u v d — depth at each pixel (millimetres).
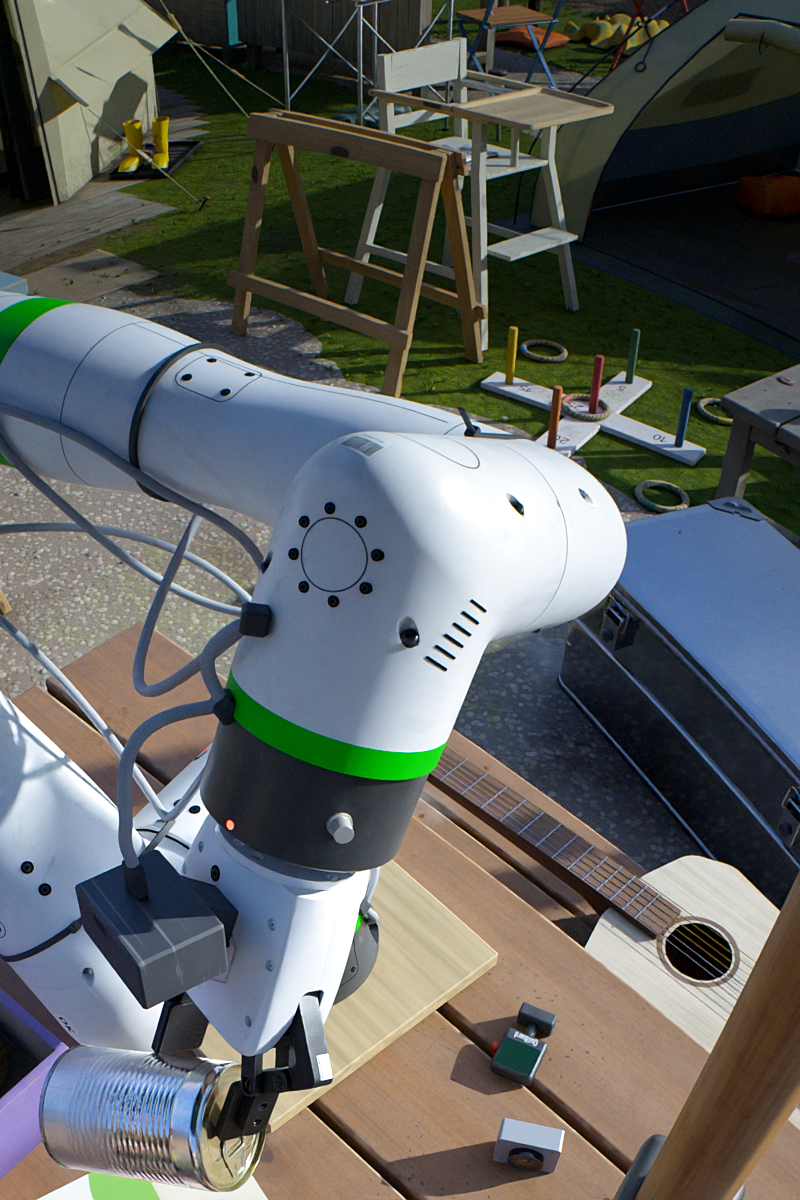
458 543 452
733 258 3338
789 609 1875
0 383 640
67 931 777
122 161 3894
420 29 3938
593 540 546
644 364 2886
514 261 3233
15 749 741
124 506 2575
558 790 2140
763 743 1754
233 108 4289
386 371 2722
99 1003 810
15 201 3707
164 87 4568
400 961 1076
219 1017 631
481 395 2779
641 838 2087
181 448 620
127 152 3962
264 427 591
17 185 3585
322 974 605
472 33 5126
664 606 1872
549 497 506
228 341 2952
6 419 654
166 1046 713
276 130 2370
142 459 638
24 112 3229
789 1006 350
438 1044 1058
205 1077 671
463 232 2427
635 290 3146
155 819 838
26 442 662
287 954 584
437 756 542
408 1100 1034
